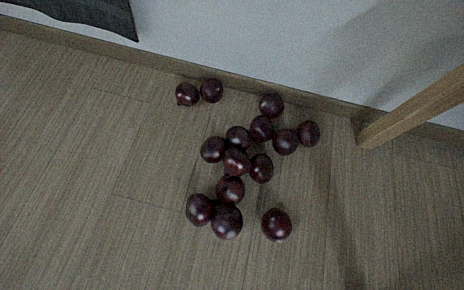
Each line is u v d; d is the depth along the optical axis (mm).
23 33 928
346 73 720
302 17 588
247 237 708
